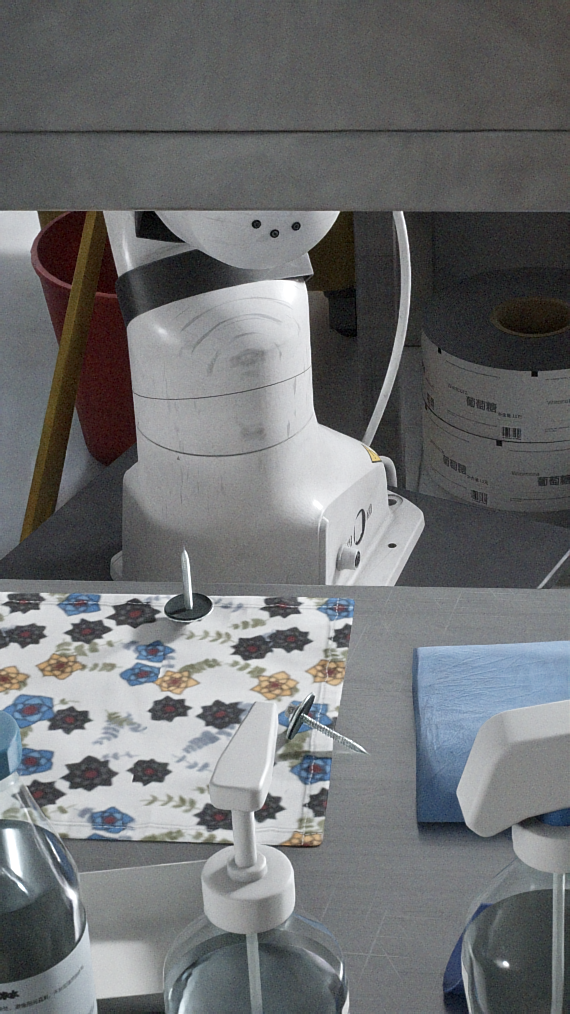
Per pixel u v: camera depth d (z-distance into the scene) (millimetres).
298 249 1437
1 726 946
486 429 2598
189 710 1316
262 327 1534
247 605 1395
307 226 1424
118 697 1329
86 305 2754
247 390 1545
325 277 3330
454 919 1172
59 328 3059
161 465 1586
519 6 705
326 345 3382
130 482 1654
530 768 927
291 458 1587
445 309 2670
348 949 1159
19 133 741
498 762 924
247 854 963
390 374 1743
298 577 1613
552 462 2603
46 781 1272
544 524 1746
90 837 1234
